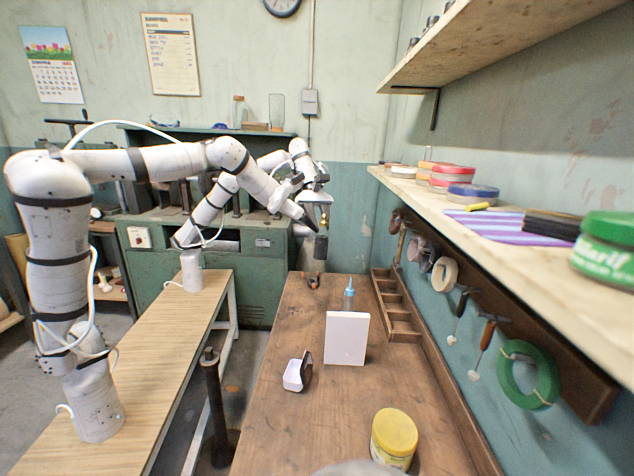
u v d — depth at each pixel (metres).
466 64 0.641
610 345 0.165
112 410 0.702
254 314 1.787
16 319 1.577
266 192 0.694
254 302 1.755
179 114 1.794
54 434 0.713
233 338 1.657
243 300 1.753
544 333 0.424
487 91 0.653
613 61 0.364
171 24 1.600
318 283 1.327
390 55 1.622
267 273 1.670
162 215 1.683
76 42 1.665
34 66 1.718
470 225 0.373
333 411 0.707
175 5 1.575
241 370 1.567
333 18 1.566
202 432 1.102
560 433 0.413
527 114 0.517
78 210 0.434
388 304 1.181
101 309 2.043
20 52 1.698
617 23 0.361
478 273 0.611
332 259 2.148
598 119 0.380
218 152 0.583
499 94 0.606
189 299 1.314
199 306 1.264
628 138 0.341
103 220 1.712
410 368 0.852
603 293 0.214
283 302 1.162
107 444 0.695
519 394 0.406
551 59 0.467
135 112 1.801
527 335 0.458
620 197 0.347
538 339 0.435
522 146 0.526
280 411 0.701
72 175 0.411
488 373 0.593
